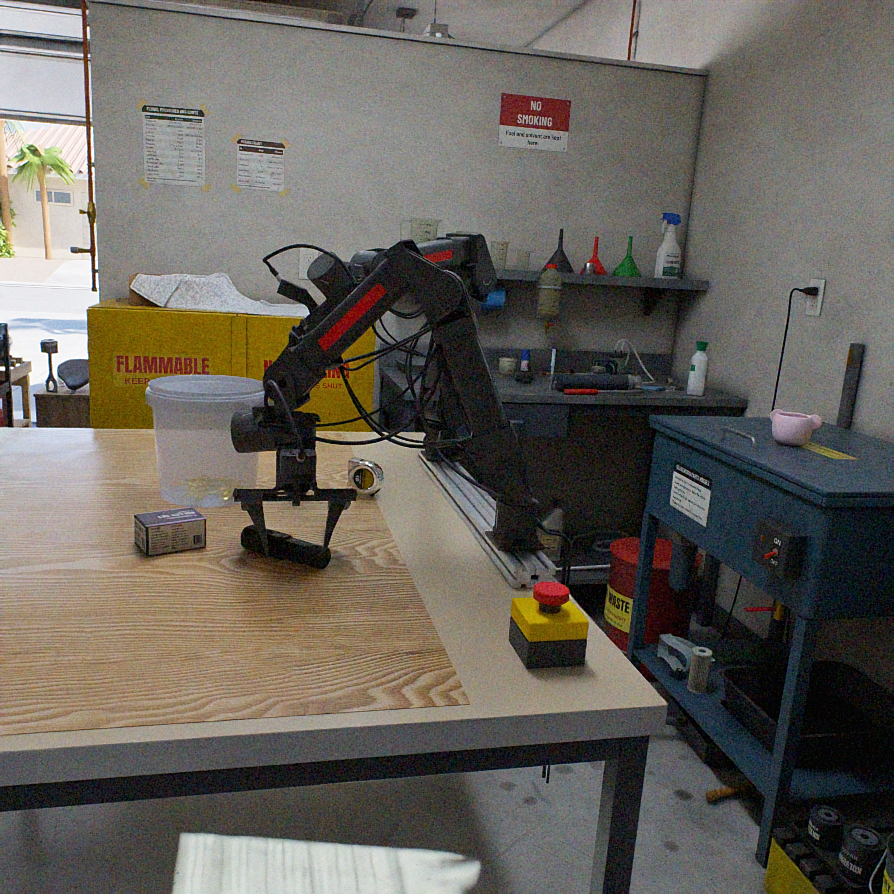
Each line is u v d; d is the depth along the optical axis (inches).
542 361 131.97
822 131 100.93
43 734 28.06
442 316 42.56
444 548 48.50
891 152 89.84
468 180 123.33
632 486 141.54
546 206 126.81
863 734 77.25
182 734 28.55
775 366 109.74
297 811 77.78
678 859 74.51
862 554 68.08
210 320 101.28
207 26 111.04
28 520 48.81
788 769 71.85
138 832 73.74
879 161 91.57
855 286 95.10
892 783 76.30
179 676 32.29
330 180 119.09
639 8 150.35
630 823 33.96
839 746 77.75
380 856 72.62
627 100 125.65
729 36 121.25
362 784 82.32
